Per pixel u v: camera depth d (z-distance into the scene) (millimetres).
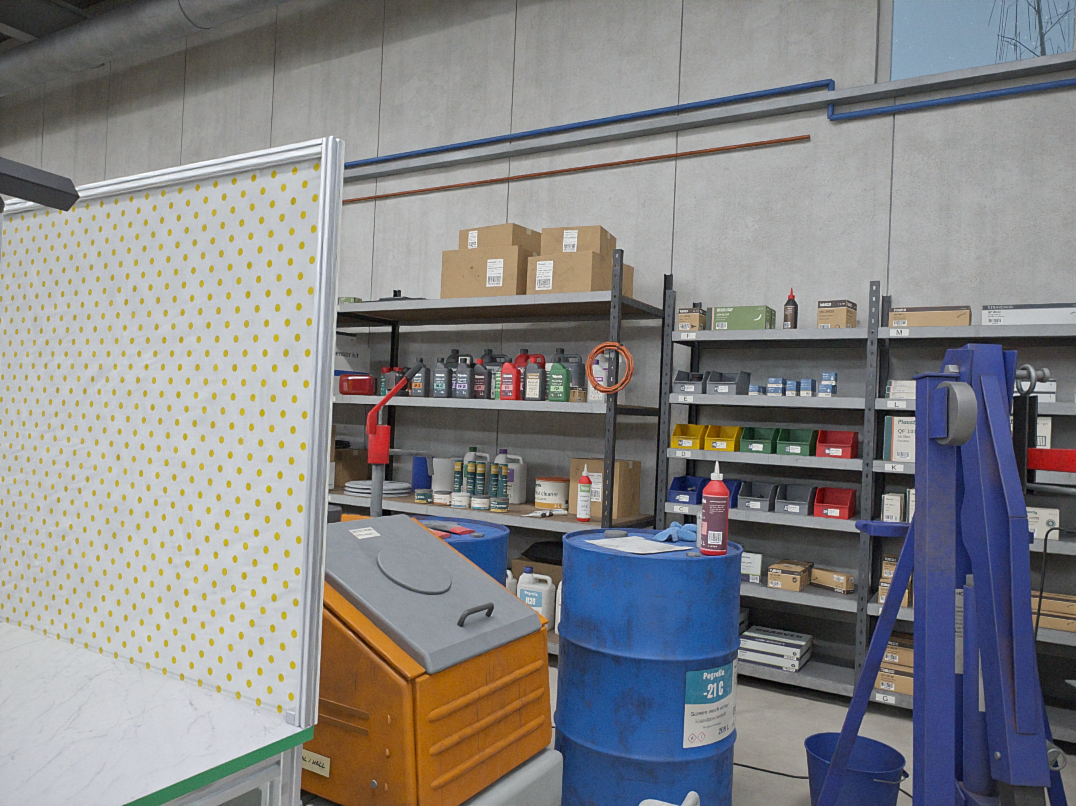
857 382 3994
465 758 1494
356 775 1429
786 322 3967
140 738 1061
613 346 3796
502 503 4190
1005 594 1705
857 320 4004
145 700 1196
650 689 2271
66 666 1331
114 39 6060
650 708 2271
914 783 1619
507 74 5154
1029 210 3639
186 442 1300
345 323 5657
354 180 5799
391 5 5692
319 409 1121
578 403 3904
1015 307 3302
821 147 4123
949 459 1625
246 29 6499
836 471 4031
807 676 3654
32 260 1565
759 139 4291
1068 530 2324
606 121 4721
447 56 5413
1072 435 3526
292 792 1115
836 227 4071
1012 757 1617
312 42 6096
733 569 2386
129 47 6104
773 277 4227
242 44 6518
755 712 3494
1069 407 3167
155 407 1346
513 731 1640
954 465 1624
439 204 5405
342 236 5863
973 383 1836
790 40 4224
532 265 4192
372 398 4597
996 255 3700
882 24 4075
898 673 3482
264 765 1068
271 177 1216
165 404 1332
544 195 4978
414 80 5557
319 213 1133
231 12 5489
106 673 1305
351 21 5891
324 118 6001
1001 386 1832
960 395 1536
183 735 1076
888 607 1963
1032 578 3584
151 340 1358
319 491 1131
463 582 1747
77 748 1022
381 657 1422
